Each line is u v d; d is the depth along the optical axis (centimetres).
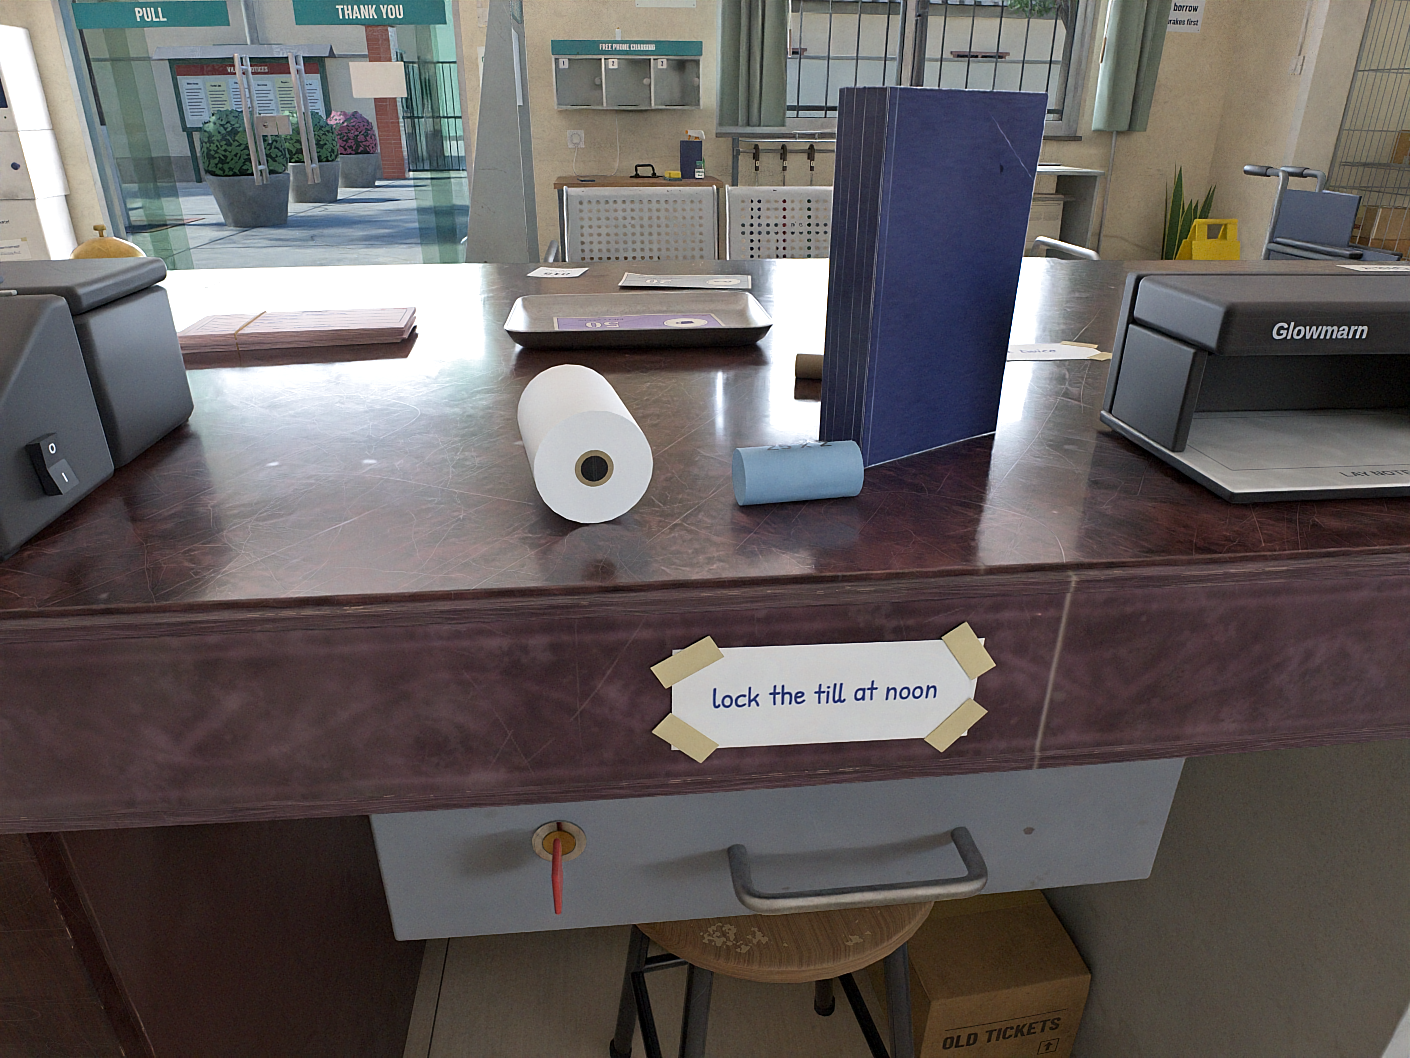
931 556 36.8
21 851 41.6
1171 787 47.4
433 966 117.6
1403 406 52.8
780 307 84.2
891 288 42.5
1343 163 497.8
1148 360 47.0
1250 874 74.6
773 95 440.9
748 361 65.7
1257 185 455.5
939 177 41.7
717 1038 108.6
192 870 57.1
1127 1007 94.3
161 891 53.1
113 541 37.9
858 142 40.1
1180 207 477.0
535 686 35.8
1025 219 46.1
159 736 35.1
